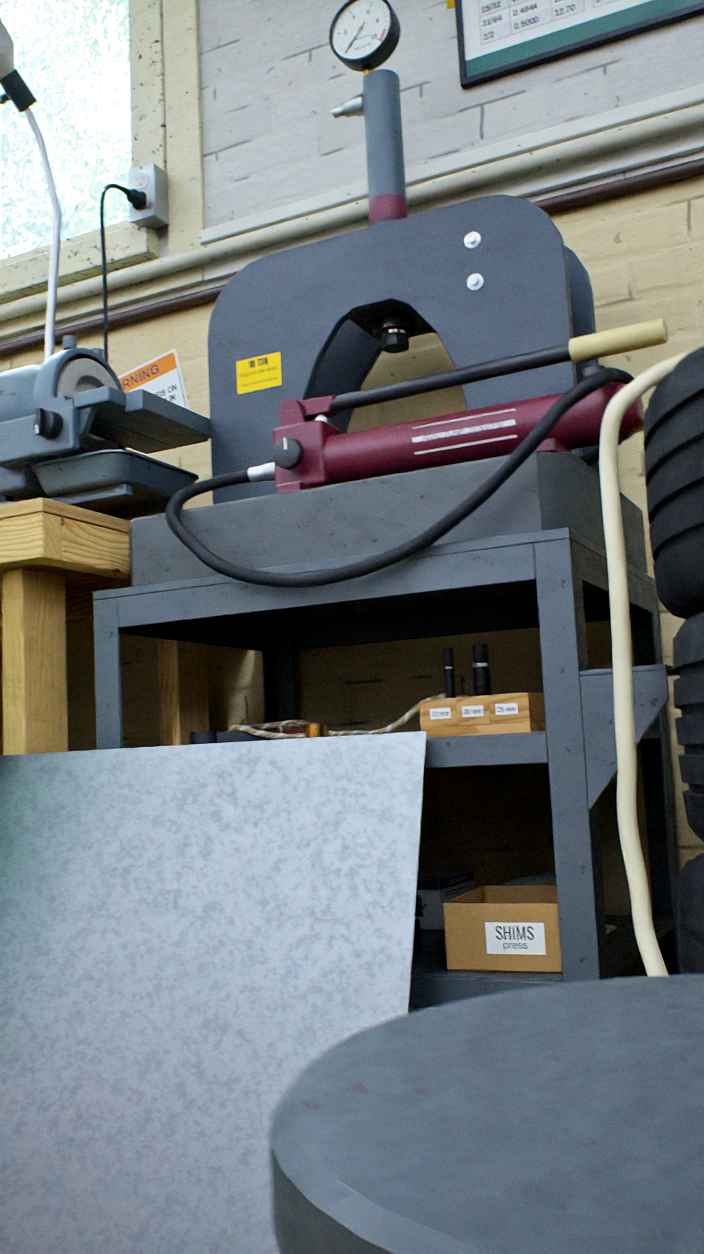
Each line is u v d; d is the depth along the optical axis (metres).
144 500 1.691
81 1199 1.201
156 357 2.074
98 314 2.147
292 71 1.993
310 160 1.961
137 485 1.605
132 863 1.340
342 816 1.243
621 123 1.690
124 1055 1.246
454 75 1.848
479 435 1.335
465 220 1.537
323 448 1.428
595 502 1.341
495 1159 0.312
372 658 1.831
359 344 1.751
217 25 2.076
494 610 1.718
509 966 1.220
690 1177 0.291
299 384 1.635
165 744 1.816
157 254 2.089
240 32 2.051
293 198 1.970
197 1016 1.225
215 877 1.283
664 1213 0.270
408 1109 0.361
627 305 1.688
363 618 1.808
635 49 1.714
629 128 1.657
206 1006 1.225
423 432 1.367
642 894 0.941
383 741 1.257
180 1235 1.139
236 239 1.957
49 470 1.607
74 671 2.103
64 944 1.338
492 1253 0.250
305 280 1.644
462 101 1.838
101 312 2.144
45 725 1.526
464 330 1.525
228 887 1.271
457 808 1.745
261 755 1.320
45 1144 1.245
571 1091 0.371
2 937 1.381
